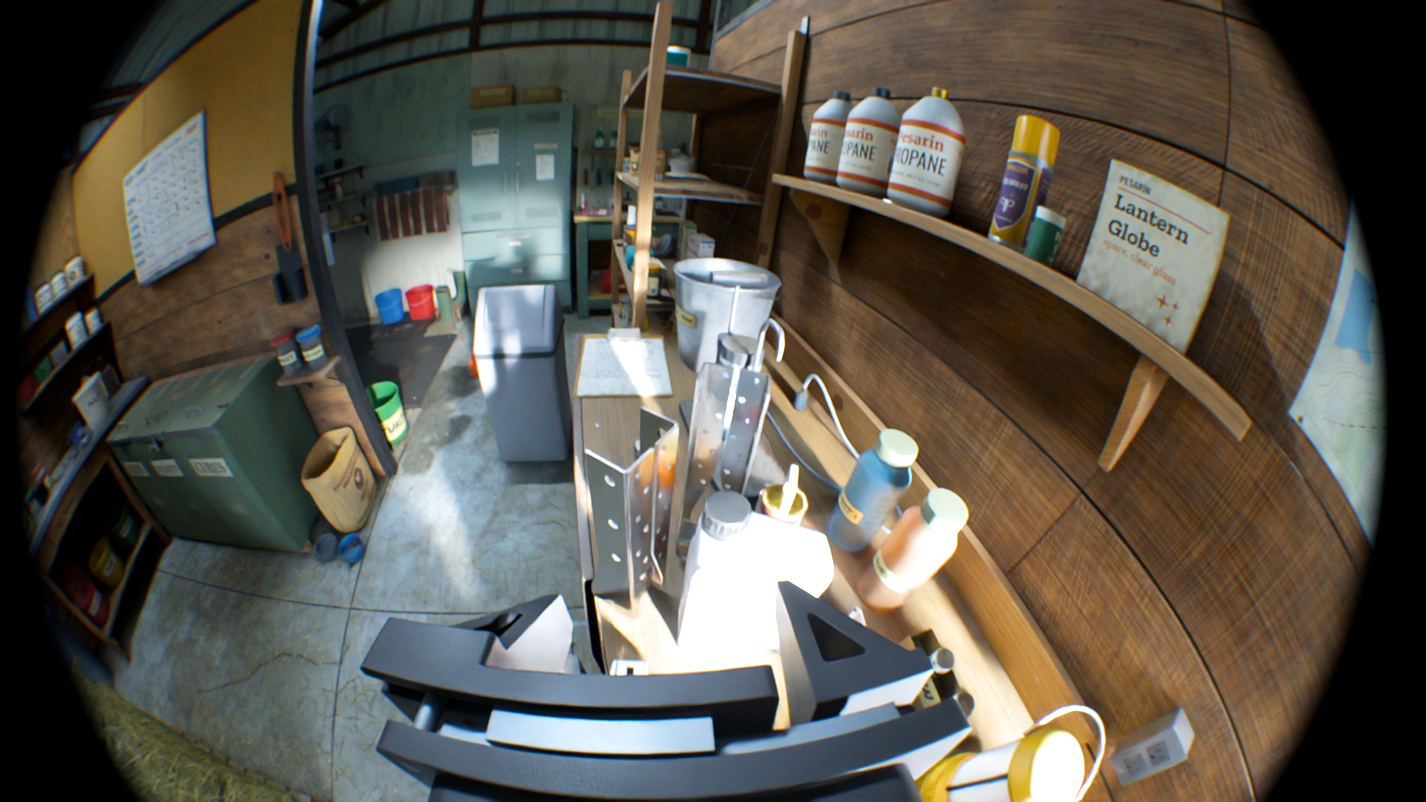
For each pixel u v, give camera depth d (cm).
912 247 60.8
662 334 114.7
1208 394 11.4
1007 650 40.1
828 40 65.8
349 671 82.1
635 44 232.3
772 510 50.2
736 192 107.9
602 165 295.1
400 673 5.1
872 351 76.0
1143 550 23.8
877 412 76.1
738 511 30.9
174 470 58.2
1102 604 28.1
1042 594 38.0
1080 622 30.7
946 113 34.8
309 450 122.9
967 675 40.1
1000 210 33.0
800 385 99.7
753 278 65.0
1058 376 37.2
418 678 5.2
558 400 166.6
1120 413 22.9
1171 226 12.6
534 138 230.4
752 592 34.5
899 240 63.7
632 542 34.3
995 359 47.5
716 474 67.1
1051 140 24.4
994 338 47.2
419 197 238.9
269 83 42.1
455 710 5.5
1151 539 23.0
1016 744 19.1
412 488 157.1
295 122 58.7
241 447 76.6
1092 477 33.0
